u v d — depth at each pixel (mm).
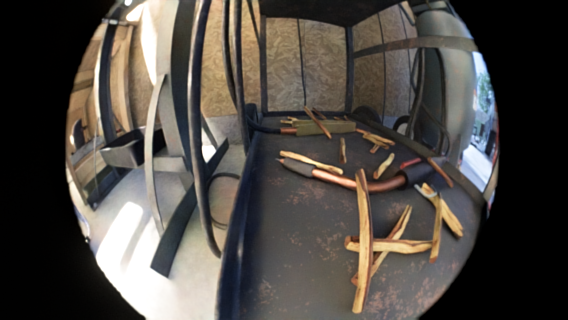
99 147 179
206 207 105
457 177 76
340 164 181
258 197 127
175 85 189
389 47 217
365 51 325
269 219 102
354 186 117
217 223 200
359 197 73
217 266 134
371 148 227
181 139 225
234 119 549
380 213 93
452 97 150
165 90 177
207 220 105
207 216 105
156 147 237
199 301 64
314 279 53
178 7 104
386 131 308
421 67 143
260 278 54
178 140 221
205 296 77
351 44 379
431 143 309
